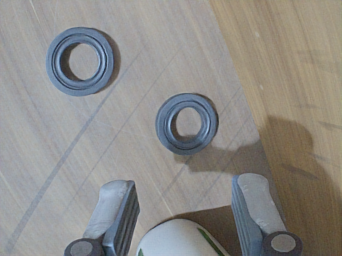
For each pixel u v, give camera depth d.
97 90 0.156
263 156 0.207
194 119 0.184
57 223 0.167
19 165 0.154
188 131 0.185
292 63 0.131
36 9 0.142
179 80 0.177
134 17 0.161
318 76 0.119
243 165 0.203
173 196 0.190
